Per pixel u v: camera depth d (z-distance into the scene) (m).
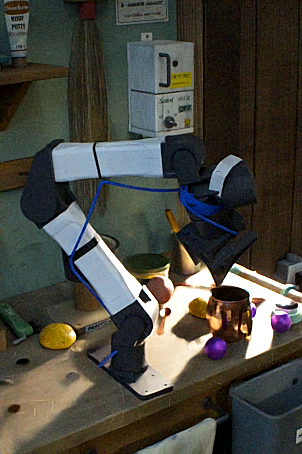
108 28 1.600
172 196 1.892
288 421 1.386
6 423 1.268
